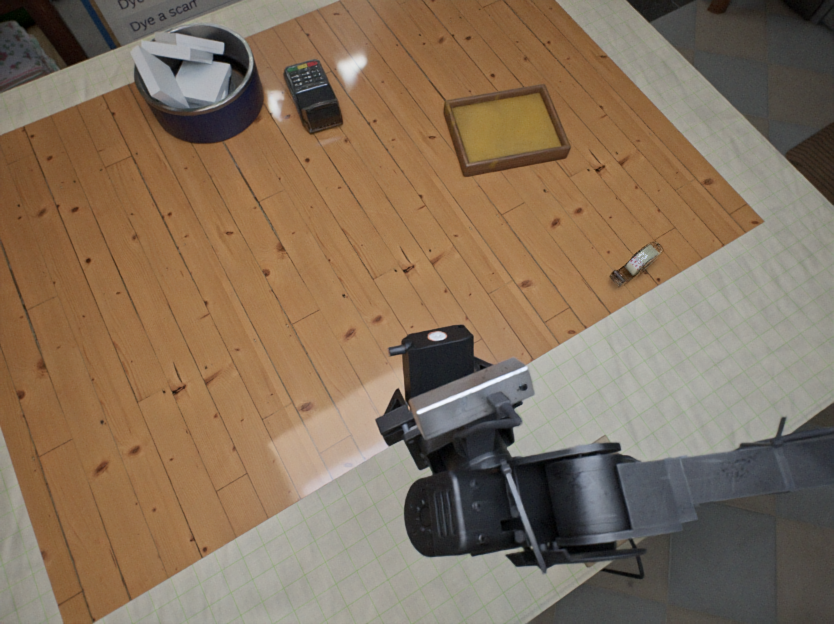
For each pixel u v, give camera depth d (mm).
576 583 770
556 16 1178
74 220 967
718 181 1026
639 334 912
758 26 2355
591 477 370
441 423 392
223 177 1007
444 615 752
